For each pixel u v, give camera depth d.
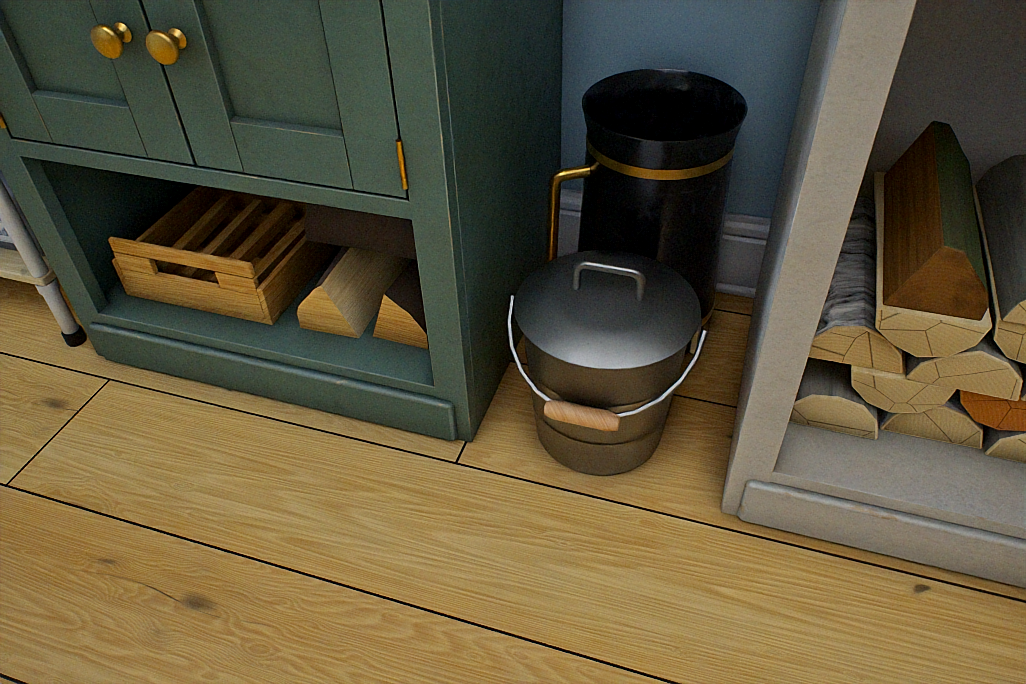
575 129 1.118
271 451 0.987
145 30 0.732
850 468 0.830
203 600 0.837
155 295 1.068
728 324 1.138
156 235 1.108
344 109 0.720
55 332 1.170
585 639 0.792
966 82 0.911
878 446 0.851
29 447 1.004
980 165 0.966
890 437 0.860
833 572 0.839
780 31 0.948
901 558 0.842
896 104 0.951
